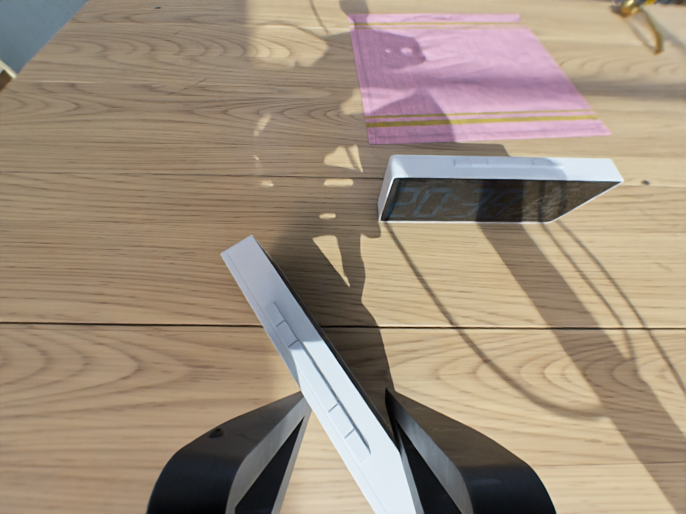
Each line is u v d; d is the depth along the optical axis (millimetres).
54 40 318
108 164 232
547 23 374
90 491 134
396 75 301
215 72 296
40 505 131
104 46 315
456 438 66
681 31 380
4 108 261
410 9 378
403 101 281
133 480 136
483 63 319
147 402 152
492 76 307
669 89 311
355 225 211
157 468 139
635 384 164
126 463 139
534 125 271
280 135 254
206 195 220
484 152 252
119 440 144
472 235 210
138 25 338
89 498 133
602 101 295
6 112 258
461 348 171
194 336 170
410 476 83
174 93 278
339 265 195
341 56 318
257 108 271
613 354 172
